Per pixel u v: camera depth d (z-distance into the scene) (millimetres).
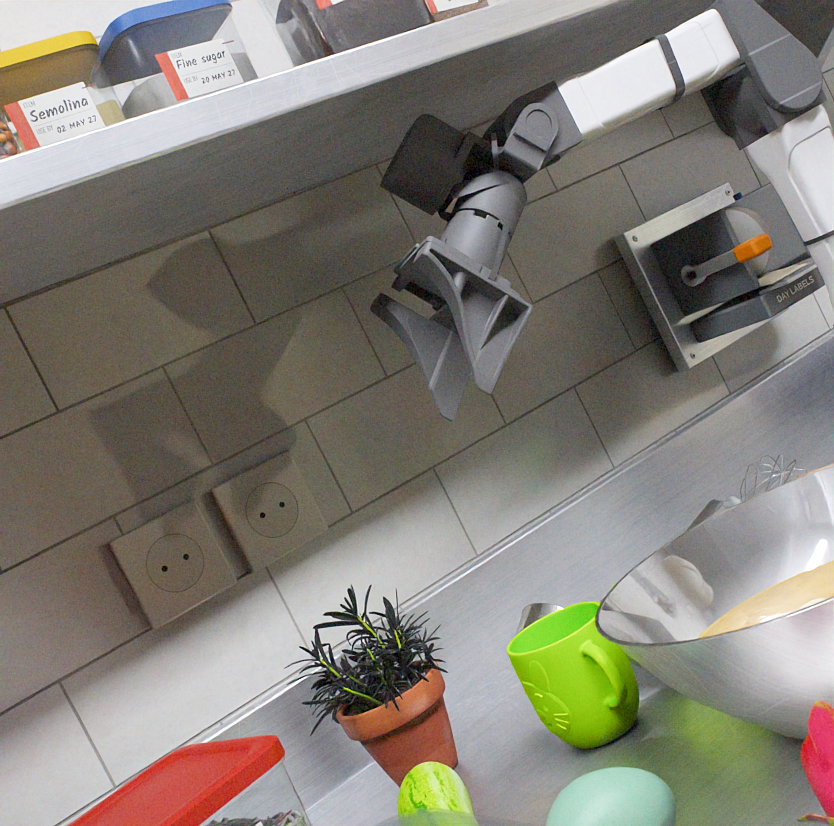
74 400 938
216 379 999
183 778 732
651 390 1229
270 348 1029
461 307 850
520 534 1091
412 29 859
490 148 931
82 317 954
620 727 760
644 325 1242
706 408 1262
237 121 756
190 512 954
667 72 981
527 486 1131
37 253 814
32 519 904
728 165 1350
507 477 1122
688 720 742
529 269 1183
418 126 924
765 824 576
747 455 1237
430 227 1135
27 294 936
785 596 733
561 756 787
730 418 1235
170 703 928
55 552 908
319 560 1012
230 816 904
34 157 687
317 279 1064
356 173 1106
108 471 940
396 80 838
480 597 1048
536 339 1170
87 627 908
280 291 1044
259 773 688
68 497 921
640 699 816
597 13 951
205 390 992
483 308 868
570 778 744
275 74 777
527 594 1072
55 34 989
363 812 869
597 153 1257
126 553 923
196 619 951
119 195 771
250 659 966
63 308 948
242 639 966
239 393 1007
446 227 926
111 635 916
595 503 1129
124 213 825
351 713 870
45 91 913
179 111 738
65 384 937
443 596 1030
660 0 1026
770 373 1288
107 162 708
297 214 1067
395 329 936
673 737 728
